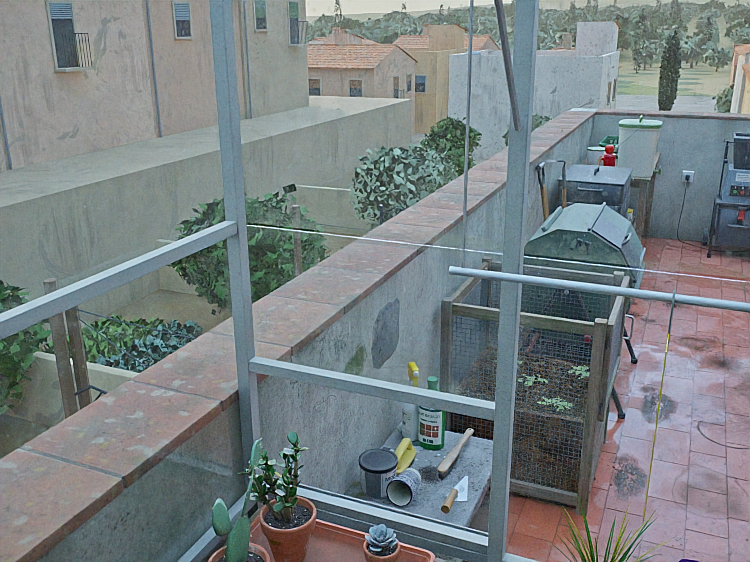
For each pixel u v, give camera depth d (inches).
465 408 53.73
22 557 42.86
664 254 234.65
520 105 45.50
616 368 119.28
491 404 53.42
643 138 201.31
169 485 55.42
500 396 52.19
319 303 80.92
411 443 92.51
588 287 30.98
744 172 221.91
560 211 150.58
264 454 54.26
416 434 97.18
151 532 54.03
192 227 703.09
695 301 29.40
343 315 80.21
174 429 56.03
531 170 164.42
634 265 135.44
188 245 51.59
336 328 79.47
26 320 39.49
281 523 55.30
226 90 53.57
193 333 737.67
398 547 54.06
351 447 87.80
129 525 51.64
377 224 976.76
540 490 113.01
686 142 241.09
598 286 30.85
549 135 197.99
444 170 981.65
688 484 118.49
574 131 214.43
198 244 52.64
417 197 976.69
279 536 53.98
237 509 62.67
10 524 45.55
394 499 84.86
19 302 556.53
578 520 110.18
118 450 53.33
